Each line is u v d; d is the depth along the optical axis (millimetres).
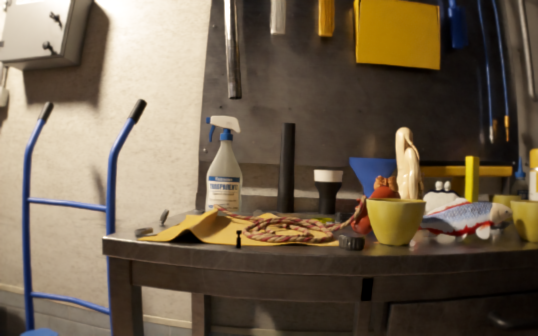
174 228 573
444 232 521
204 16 1010
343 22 939
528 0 910
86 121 1013
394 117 916
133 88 1010
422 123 910
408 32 875
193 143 988
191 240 482
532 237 458
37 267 997
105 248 445
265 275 441
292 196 840
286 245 484
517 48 904
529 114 891
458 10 863
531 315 405
